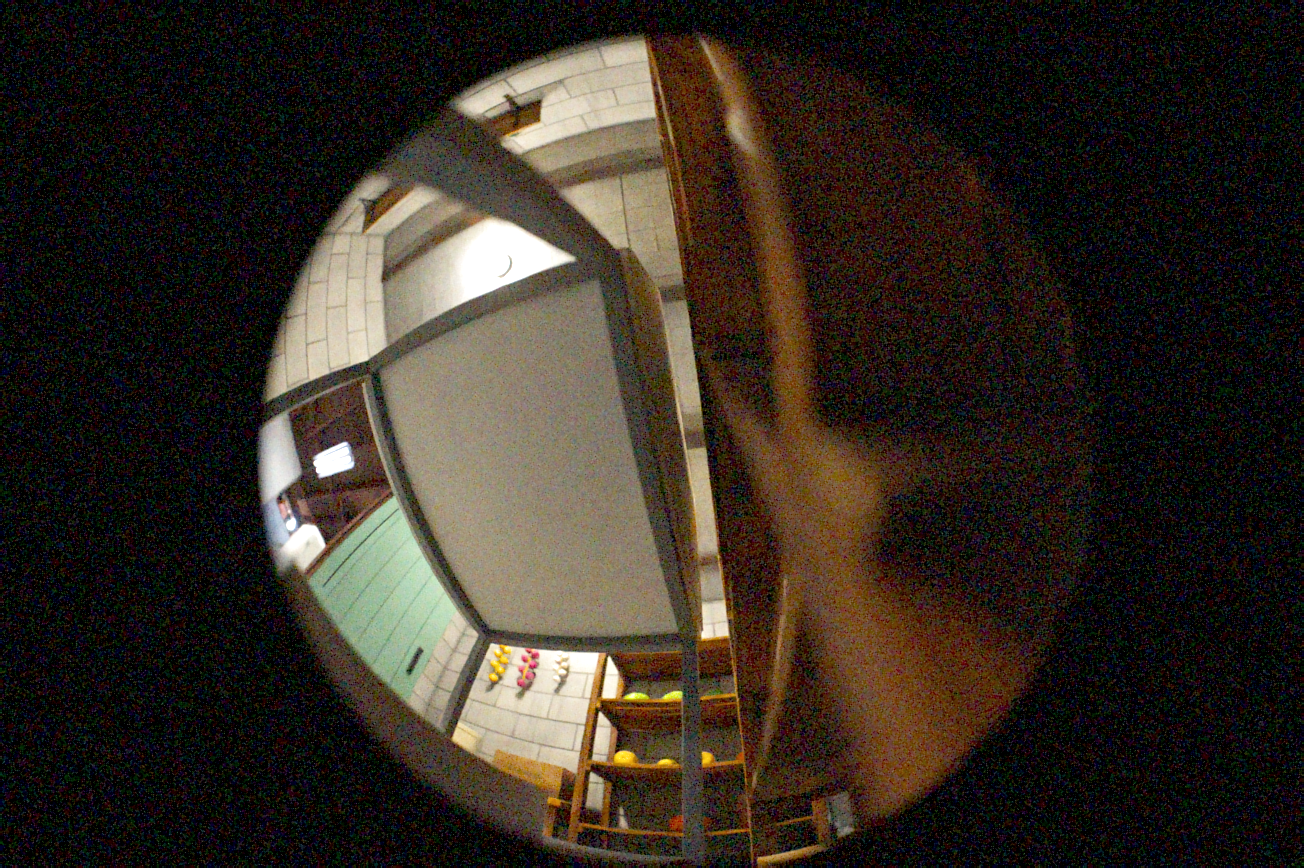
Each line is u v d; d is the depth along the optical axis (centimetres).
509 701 147.0
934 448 6.3
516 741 118.0
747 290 39.8
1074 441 5.0
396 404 53.2
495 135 8.1
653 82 42.9
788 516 11.4
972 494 5.6
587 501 60.8
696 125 29.6
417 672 108.4
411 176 5.7
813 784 33.9
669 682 166.6
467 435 56.1
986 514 5.8
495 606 73.2
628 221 141.9
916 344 8.0
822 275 7.5
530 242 143.4
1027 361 7.7
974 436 6.5
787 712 15.6
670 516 61.9
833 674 6.7
